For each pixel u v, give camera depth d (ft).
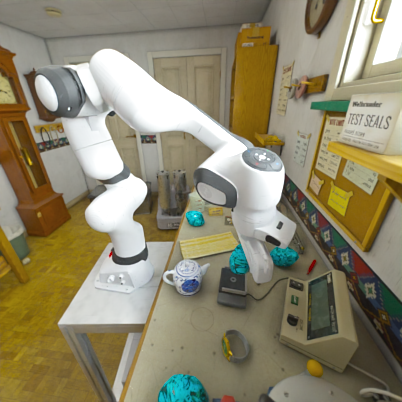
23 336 4.288
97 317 2.016
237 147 1.378
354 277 1.838
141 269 2.318
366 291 1.686
